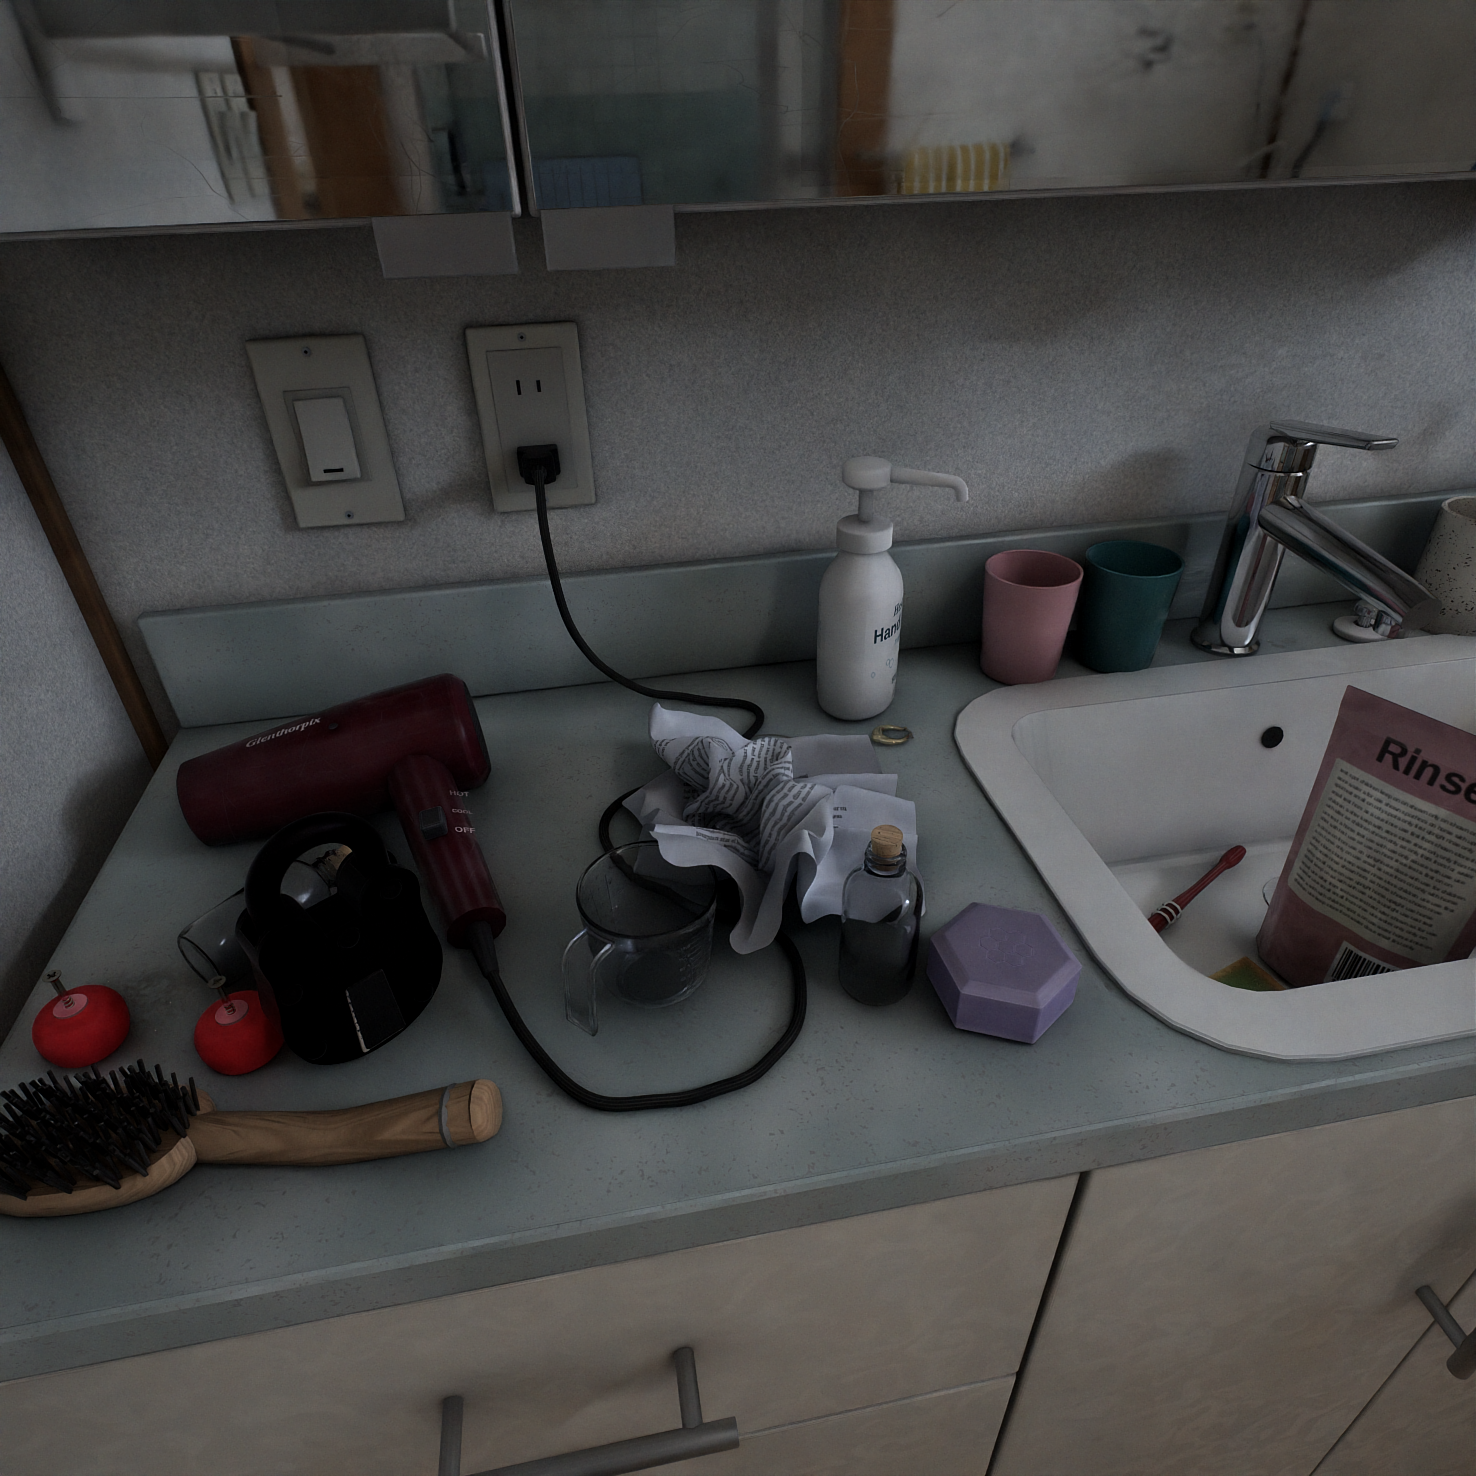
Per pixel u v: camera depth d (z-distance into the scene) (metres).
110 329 0.583
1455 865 0.565
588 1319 0.448
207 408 0.617
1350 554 0.645
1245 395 0.745
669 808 0.594
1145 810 0.764
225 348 0.600
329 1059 0.453
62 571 0.645
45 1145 0.397
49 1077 0.428
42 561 0.622
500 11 0.412
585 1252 0.408
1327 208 0.677
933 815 0.618
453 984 0.508
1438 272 0.718
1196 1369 0.626
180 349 0.596
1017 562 0.754
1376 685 0.757
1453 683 0.769
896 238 0.636
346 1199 0.409
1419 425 0.788
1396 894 0.595
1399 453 0.800
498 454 0.660
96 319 0.579
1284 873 0.670
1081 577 0.706
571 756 0.682
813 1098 0.445
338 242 0.580
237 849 0.604
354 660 0.716
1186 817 0.774
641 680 0.770
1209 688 0.733
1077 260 0.665
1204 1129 0.446
